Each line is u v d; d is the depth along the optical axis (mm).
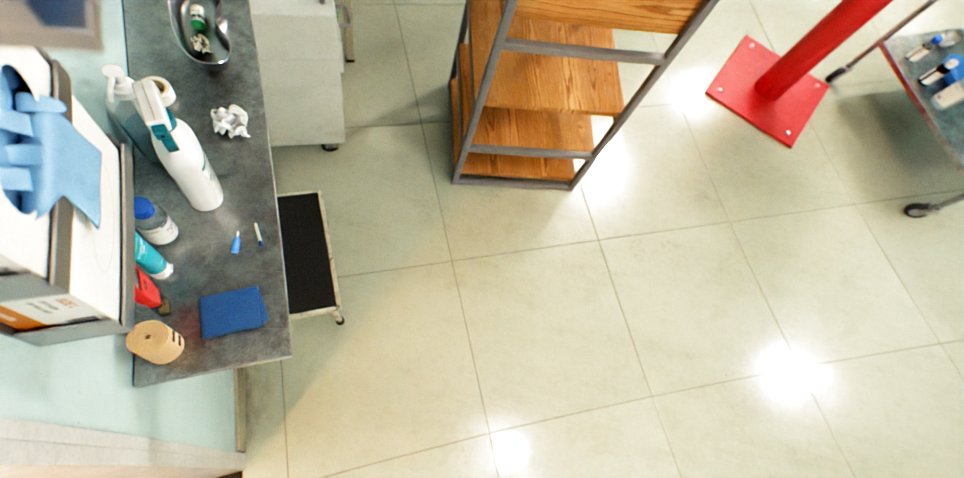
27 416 578
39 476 643
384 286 1809
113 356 777
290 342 891
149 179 952
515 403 1746
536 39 1753
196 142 837
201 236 930
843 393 2012
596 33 1818
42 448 582
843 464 1904
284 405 1606
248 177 990
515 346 1821
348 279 1793
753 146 2412
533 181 2107
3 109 492
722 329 2016
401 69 2186
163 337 789
